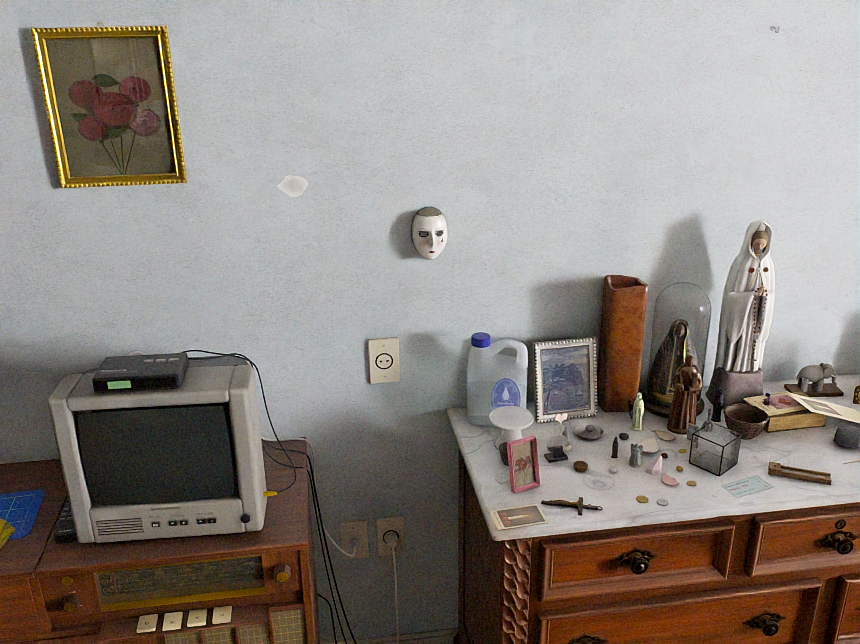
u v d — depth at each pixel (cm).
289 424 206.0
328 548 222.1
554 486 175.7
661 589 178.8
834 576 185.3
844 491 172.5
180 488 162.1
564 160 190.8
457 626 239.4
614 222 198.6
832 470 180.0
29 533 170.8
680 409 194.0
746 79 190.0
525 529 162.2
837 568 184.5
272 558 168.1
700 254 205.4
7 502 180.9
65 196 177.0
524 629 175.3
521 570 169.5
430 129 183.4
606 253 201.4
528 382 211.9
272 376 200.4
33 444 197.6
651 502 169.8
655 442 190.7
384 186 186.7
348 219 188.3
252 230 185.9
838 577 185.6
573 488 174.9
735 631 186.8
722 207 201.4
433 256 190.4
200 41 169.3
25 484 187.9
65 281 183.9
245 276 189.8
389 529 221.8
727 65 188.1
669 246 203.3
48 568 160.4
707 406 208.0
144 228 182.1
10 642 165.8
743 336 201.2
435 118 182.6
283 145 179.8
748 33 186.0
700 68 187.4
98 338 190.1
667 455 184.9
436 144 184.8
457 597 235.3
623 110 188.4
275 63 173.2
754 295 193.9
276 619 174.4
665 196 198.0
